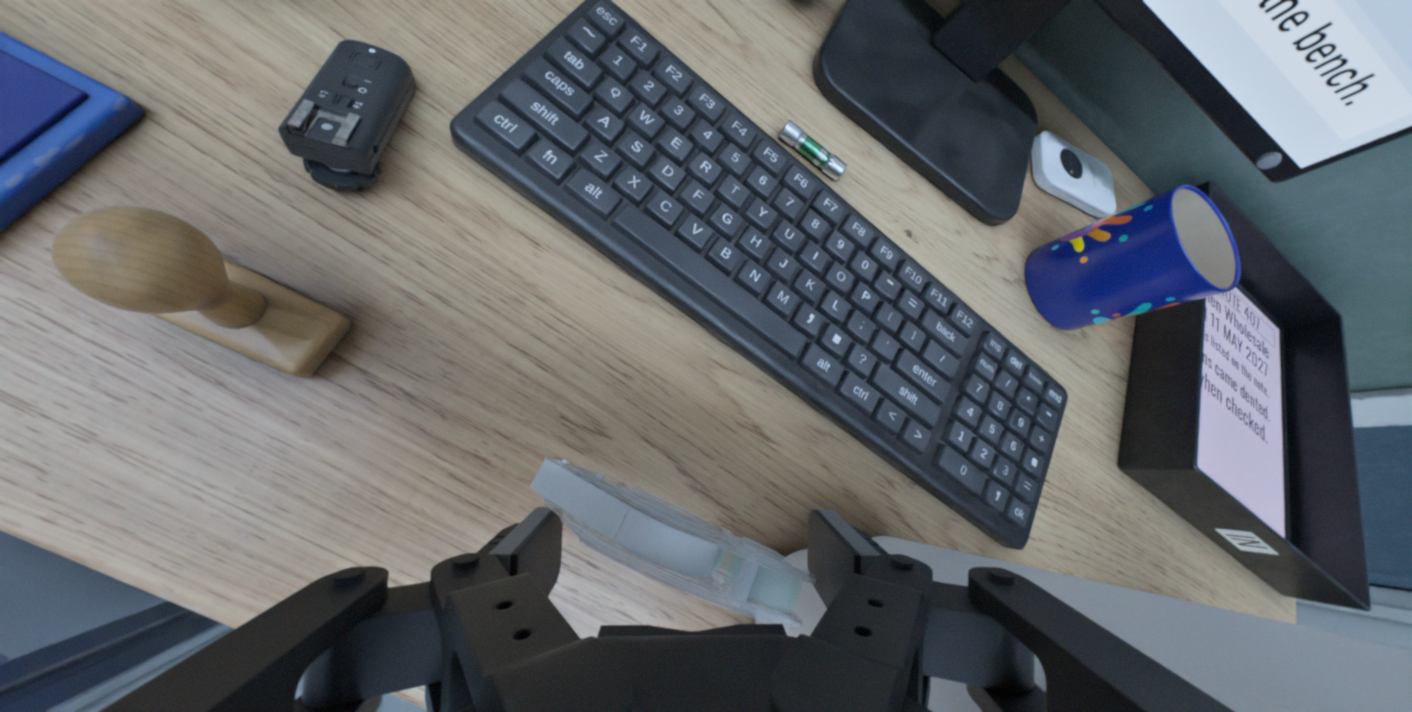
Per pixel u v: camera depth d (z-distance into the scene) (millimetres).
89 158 180
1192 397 356
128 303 128
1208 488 341
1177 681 61
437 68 241
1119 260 322
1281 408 491
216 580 168
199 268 135
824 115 341
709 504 243
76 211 176
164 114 194
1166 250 298
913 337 293
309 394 190
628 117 252
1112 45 424
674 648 67
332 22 227
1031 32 351
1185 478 344
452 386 210
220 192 195
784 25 347
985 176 375
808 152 315
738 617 235
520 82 234
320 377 193
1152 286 314
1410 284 469
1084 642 70
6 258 167
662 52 274
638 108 255
